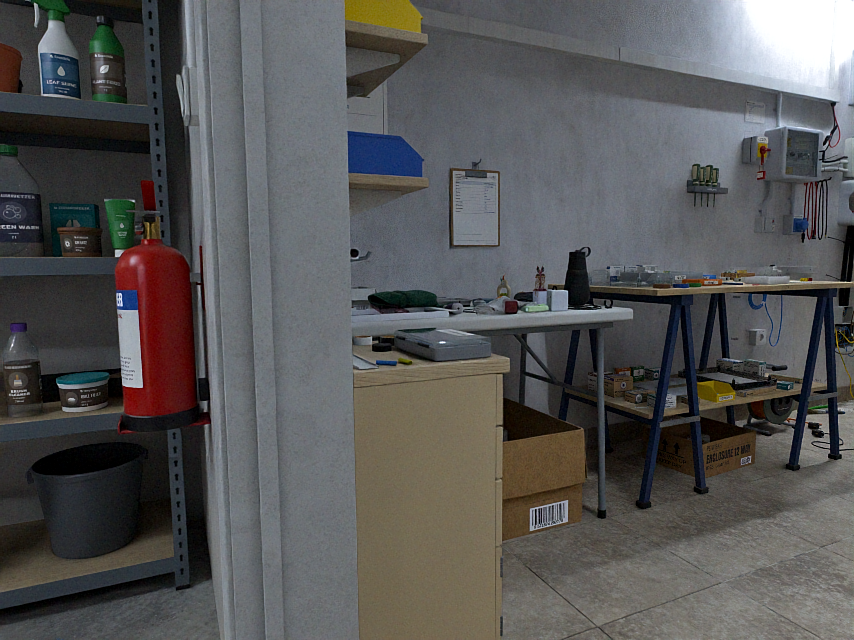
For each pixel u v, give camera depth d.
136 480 1.613
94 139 1.737
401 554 1.106
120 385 1.644
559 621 1.409
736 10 2.873
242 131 0.820
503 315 1.685
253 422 0.865
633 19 2.602
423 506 1.117
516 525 1.833
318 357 0.898
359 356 1.204
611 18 2.549
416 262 2.255
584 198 2.577
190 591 1.551
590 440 2.709
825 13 3.167
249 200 0.821
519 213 2.438
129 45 1.774
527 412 2.213
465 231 2.315
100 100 1.426
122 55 1.453
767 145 2.950
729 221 2.994
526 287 2.488
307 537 0.918
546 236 2.508
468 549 1.172
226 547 0.871
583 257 1.989
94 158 1.762
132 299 1.133
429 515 1.125
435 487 1.125
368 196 1.087
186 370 1.198
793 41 3.076
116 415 1.454
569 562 1.685
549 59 2.430
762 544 1.782
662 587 1.552
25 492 1.766
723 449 2.367
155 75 1.420
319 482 0.918
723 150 2.926
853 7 3.267
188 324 1.202
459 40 2.245
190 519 1.981
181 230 1.885
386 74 1.202
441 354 1.126
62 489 1.481
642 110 2.674
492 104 2.334
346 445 0.932
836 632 1.359
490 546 1.194
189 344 1.206
